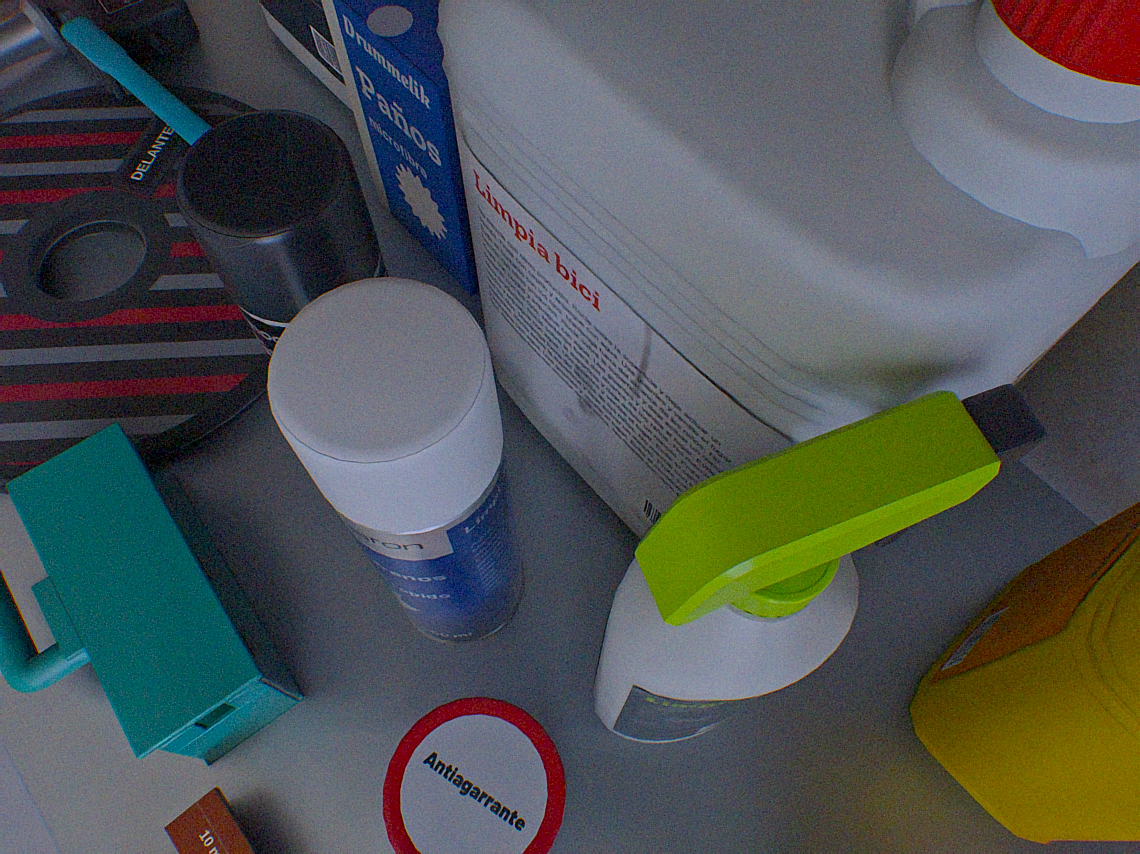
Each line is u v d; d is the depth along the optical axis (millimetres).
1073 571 330
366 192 554
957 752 366
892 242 206
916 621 428
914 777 395
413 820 332
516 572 392
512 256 333
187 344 475
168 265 499
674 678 252
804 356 222
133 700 345
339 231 305
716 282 230
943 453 187
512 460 467
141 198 522
